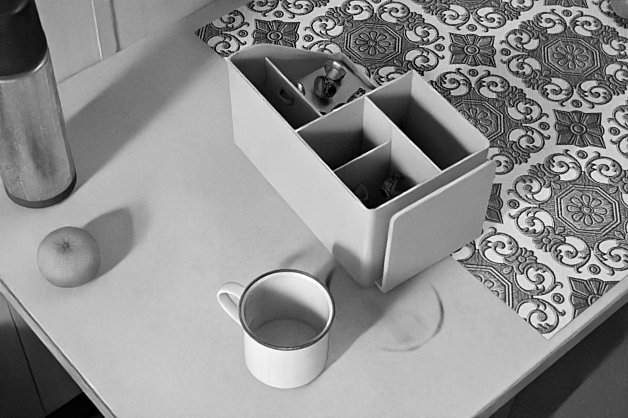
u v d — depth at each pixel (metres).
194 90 1.295
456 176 1.073
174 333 1.085
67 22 1.249
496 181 1.216
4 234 1.155
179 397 1.040
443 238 1.112
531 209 1.193
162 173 1.214
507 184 1.214
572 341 1.103
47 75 1.057
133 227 1.166
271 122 1.119
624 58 1.346
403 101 1.162
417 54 1.340
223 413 1.031
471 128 1.090
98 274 1.126
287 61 1.207
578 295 1.123
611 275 1.140
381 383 1.056
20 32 0.996
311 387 1.051
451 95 1.298
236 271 1.134
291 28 1.363
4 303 1.496
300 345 0.987
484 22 1.380
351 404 1.041
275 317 1.094
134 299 1.108
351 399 1.044
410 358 1.074
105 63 1.319
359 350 1.078
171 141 1.244
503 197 1.202
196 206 1.186
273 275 1.038
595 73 1.328
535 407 1.871
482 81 1.314
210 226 1.169
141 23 1.332
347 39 1.354
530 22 1.383
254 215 1.180
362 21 1.375
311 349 1.004
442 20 1.380
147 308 1.102
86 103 1.277
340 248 1.122
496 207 1.193
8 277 1.121
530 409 1.869
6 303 1.499
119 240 1.154
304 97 1.145
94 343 1.075
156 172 1.214
